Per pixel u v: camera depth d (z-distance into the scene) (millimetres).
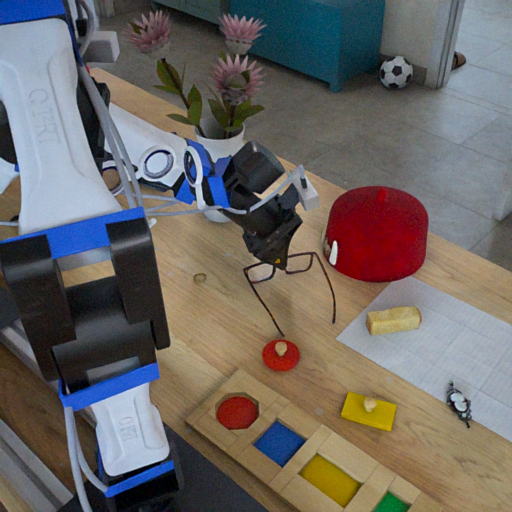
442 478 797
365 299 1048
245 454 812
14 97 415
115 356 426
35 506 733
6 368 944
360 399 881
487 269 1101
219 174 877
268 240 984
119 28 4087
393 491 773
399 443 836
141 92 1660
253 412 871
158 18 1015
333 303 1008
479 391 899
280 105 3220
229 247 1158
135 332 420
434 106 3189
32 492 746
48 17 460
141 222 379
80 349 410
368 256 1048
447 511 763
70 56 456
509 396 892
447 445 833
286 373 930
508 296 1049
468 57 3653
